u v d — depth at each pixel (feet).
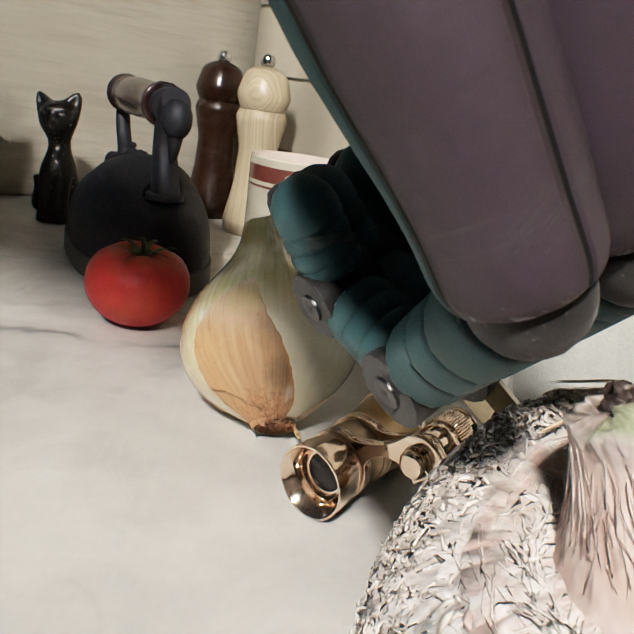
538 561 0.290
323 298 0.358
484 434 0.402
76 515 0.718
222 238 2.058
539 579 0.280
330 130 2.122
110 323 1.258
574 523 0.276
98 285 1.179
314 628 0.616
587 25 0.199
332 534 0.752
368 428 0.824
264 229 1.014
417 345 0.286
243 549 0.706
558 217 0.201
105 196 1.468
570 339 0.228
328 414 1.032
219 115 2.234
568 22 0.199
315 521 0.770
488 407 0.703
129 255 1.190
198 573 0.662
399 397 0.332
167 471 0.822
